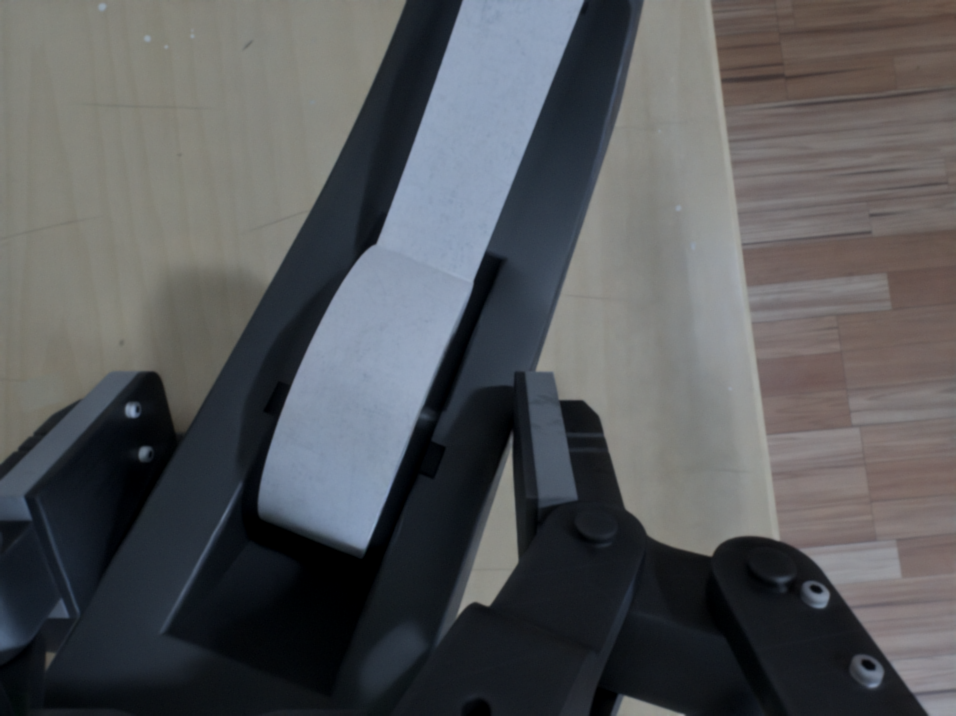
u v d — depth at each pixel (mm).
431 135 123
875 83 1244
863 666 64
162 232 296
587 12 119
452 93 121
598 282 297
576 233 139
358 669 106
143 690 99
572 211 138
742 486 290
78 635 101
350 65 303
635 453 291
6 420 289
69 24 302
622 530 82
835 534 1180
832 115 1238
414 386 105
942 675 1164
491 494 128
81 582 101
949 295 1216
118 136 299
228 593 123
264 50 303
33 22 302
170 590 106
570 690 58
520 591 74
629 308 296
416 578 114
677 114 303
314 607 128
